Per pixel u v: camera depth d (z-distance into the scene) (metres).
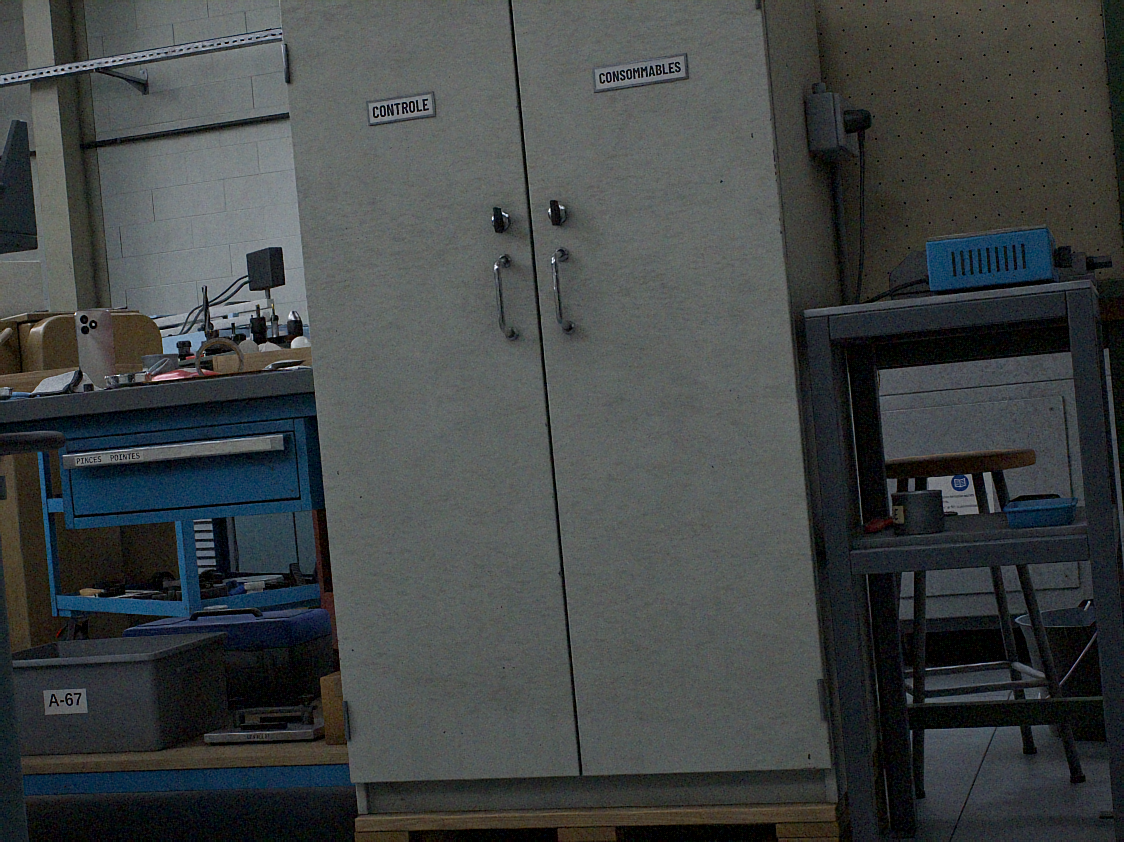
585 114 2.756
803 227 2.835
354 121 2.869
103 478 3.321
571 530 2.781
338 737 3.273
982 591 4.712
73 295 11.325
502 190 2.799
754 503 2.695
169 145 11.545
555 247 2.776
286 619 3.809
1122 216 3.016
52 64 11.323
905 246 3.136
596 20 2.746
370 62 2.858
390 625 2.875
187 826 3.682
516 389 2.801
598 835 2.782
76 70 11.126
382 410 2.868
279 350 3.773
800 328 2.733
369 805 2.926
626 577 2.757
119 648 3.717
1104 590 2.565
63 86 11.556
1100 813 3.071
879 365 3.236
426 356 2.844
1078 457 4.637
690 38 2.704
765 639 2.696
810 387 2.770
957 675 4.696
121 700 3.404
